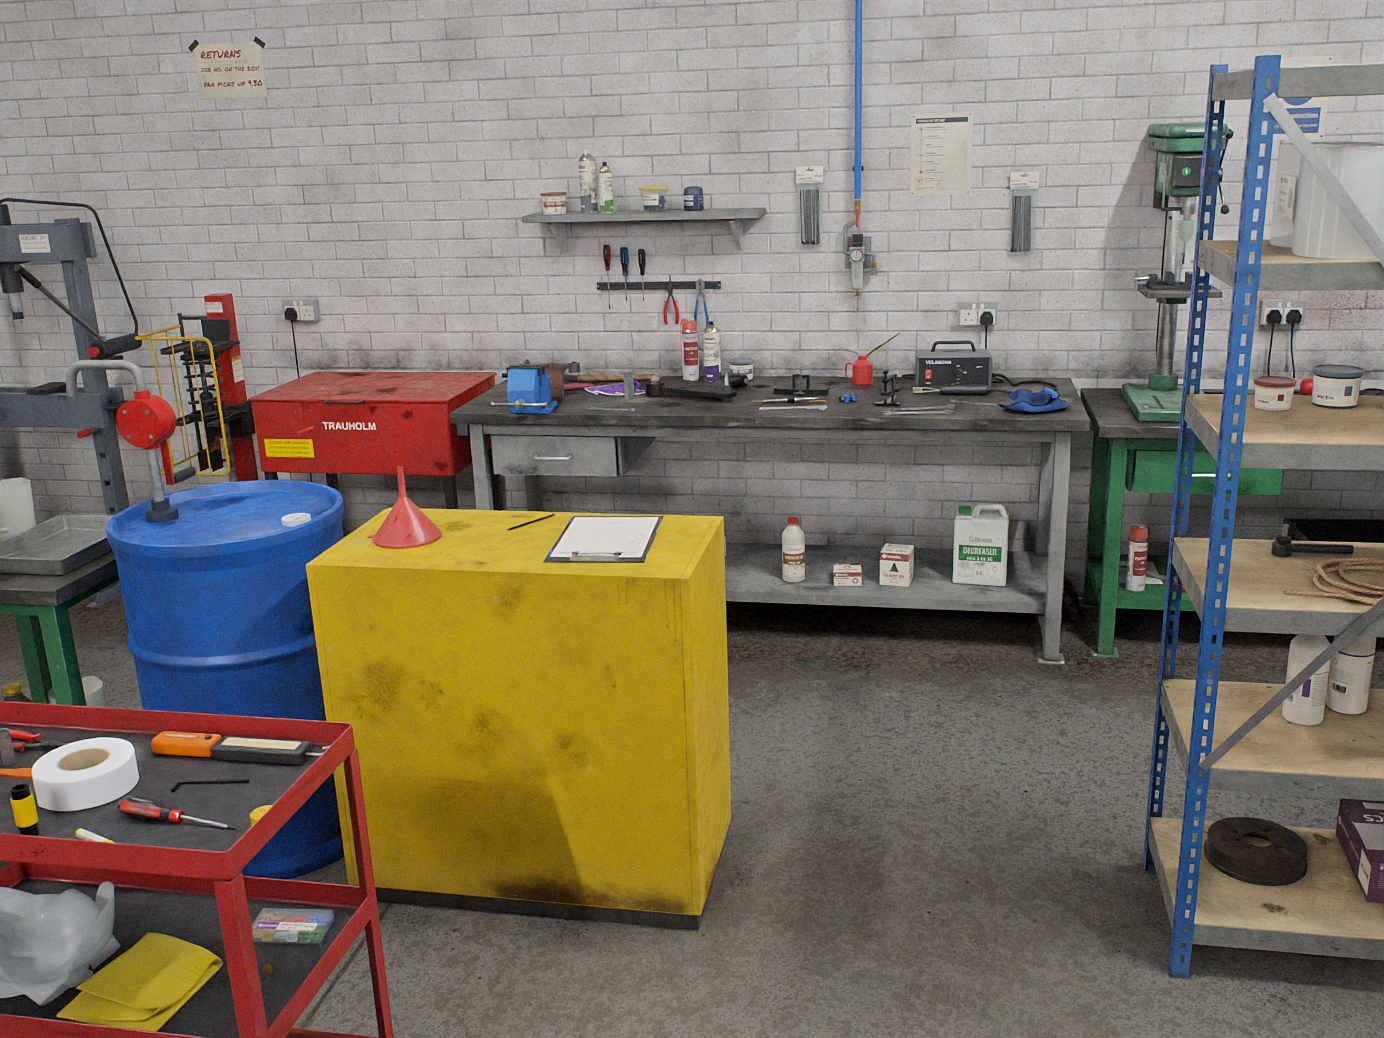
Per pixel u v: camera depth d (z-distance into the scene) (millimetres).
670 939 2976
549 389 4523
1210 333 4618
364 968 2911
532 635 2839
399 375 5153
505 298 5096
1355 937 2681
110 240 5355
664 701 2825
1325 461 2399
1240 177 4443
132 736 2302
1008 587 4550
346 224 5132
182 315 5396
